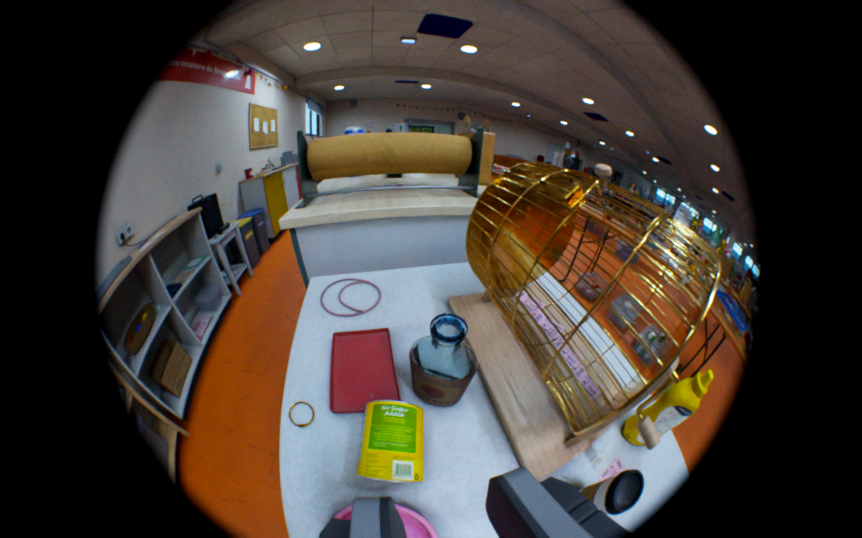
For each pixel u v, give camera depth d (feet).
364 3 2.159
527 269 1.342
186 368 1.908
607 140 15.114
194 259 3.143
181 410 1.177
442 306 1.524
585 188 0.500
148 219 1.418
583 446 0.562
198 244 3.115
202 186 3.456
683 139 3.993
